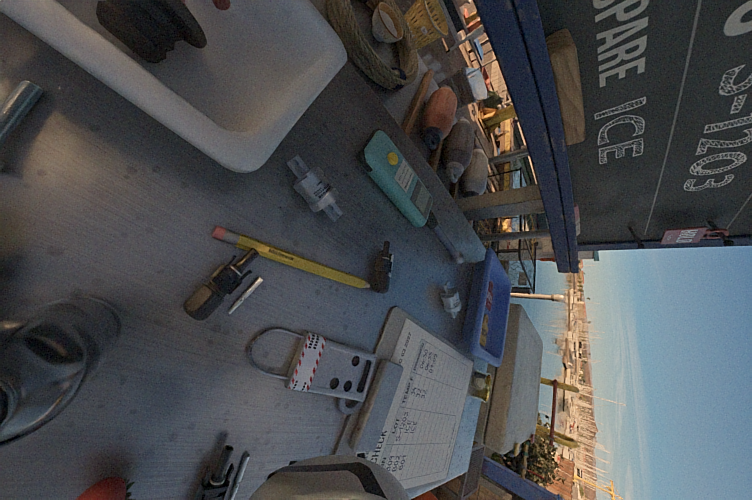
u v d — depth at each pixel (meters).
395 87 0.636
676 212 0.280
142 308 0.116
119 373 0.105
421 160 0.345
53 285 0.091
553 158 0.230
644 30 0.155
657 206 0.285
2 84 0.080
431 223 0.316
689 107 0.182
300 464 0.081
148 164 0.122
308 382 0.175
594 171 0.285
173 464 0.115
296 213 0.195
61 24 0.068
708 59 0.151
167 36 0.108
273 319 0.172
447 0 2.354
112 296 0.107
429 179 0.357
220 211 0.152
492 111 3.480
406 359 0.276
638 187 0.275
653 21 0.148
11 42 0.082
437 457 0.316
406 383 0.273
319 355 0.186
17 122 0.082
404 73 0.626
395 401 0.256
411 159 0.326
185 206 0.136
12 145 0.083
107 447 0.097
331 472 0.073
